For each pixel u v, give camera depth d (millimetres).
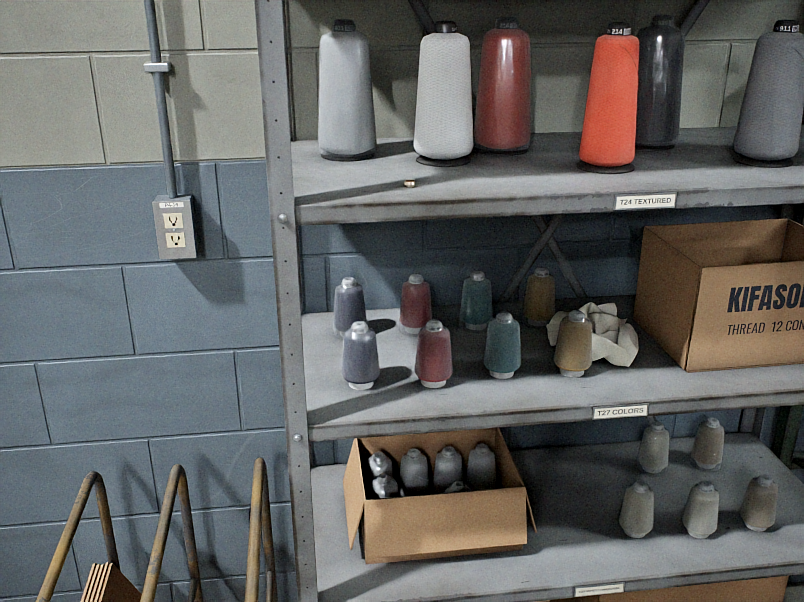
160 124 1475
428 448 1703
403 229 1646
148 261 1603
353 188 1202
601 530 1604
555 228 1667
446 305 1696
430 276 1695
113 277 1606
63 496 1788
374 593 1448
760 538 1579
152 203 1509
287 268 1149
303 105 1523
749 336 1404
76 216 1549
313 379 1401
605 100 1241
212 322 1671
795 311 1398
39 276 1586
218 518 1864
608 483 1747
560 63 1555
